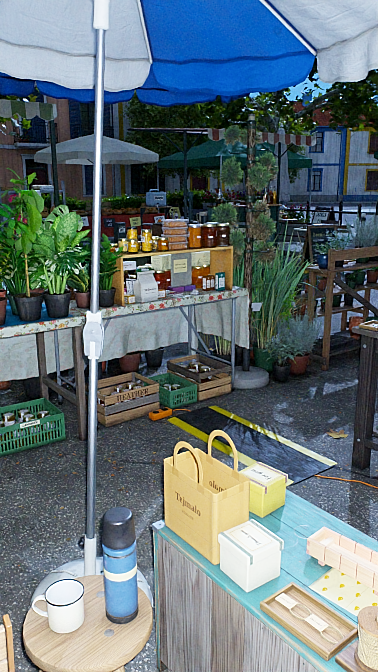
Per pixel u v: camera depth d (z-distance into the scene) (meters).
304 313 5.060
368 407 2.821
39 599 1.273
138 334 4.227
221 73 2.230
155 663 1.737
